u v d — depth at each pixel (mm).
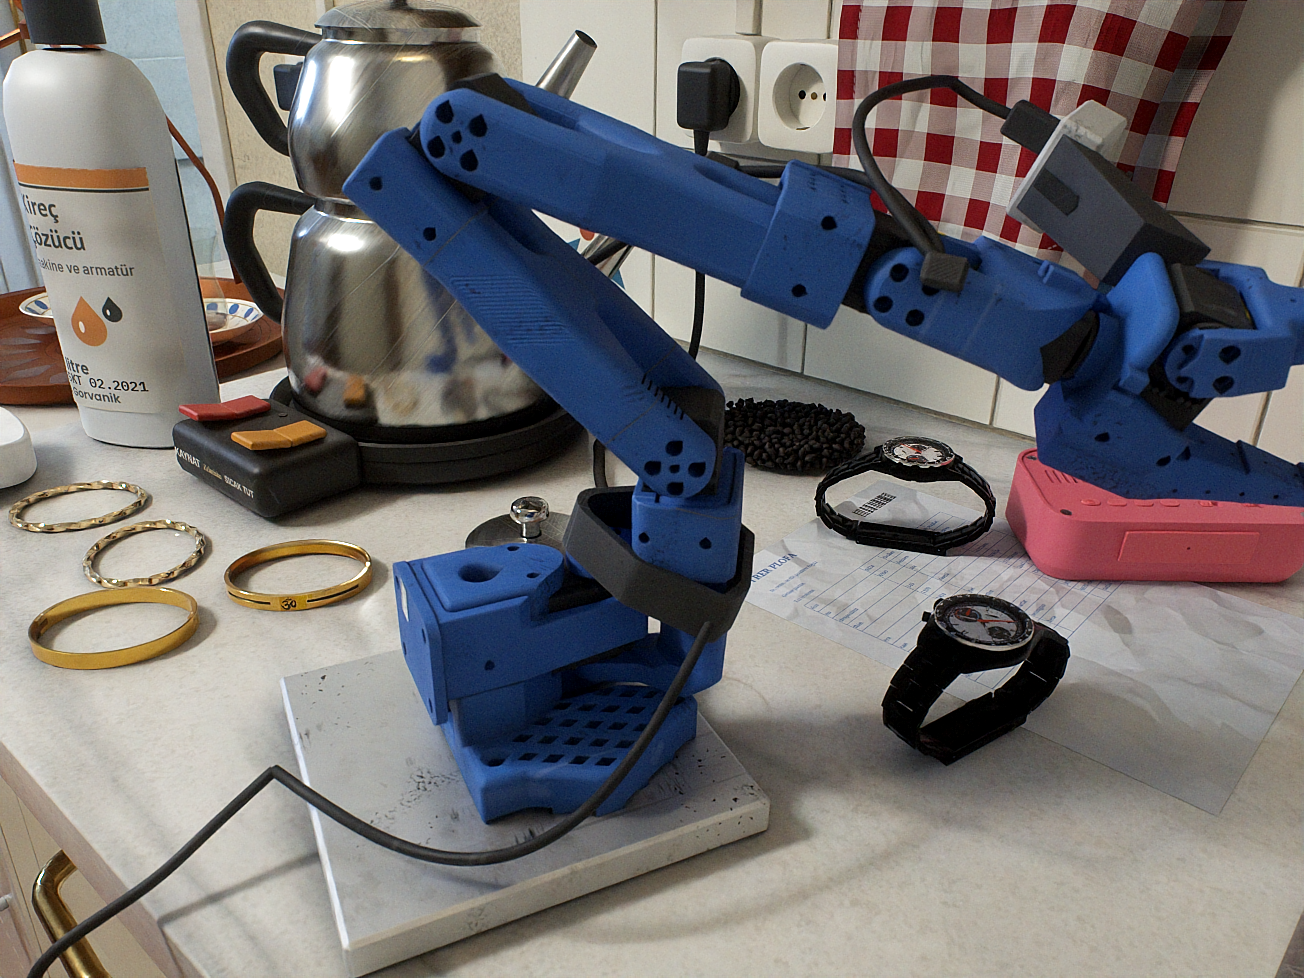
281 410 630
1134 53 523
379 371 592
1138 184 570
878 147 619
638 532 347
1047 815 381
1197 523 507
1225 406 603
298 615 495
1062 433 326
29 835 671
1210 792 393
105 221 602
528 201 299
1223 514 516
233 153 1269
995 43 556
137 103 591
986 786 394
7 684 446
